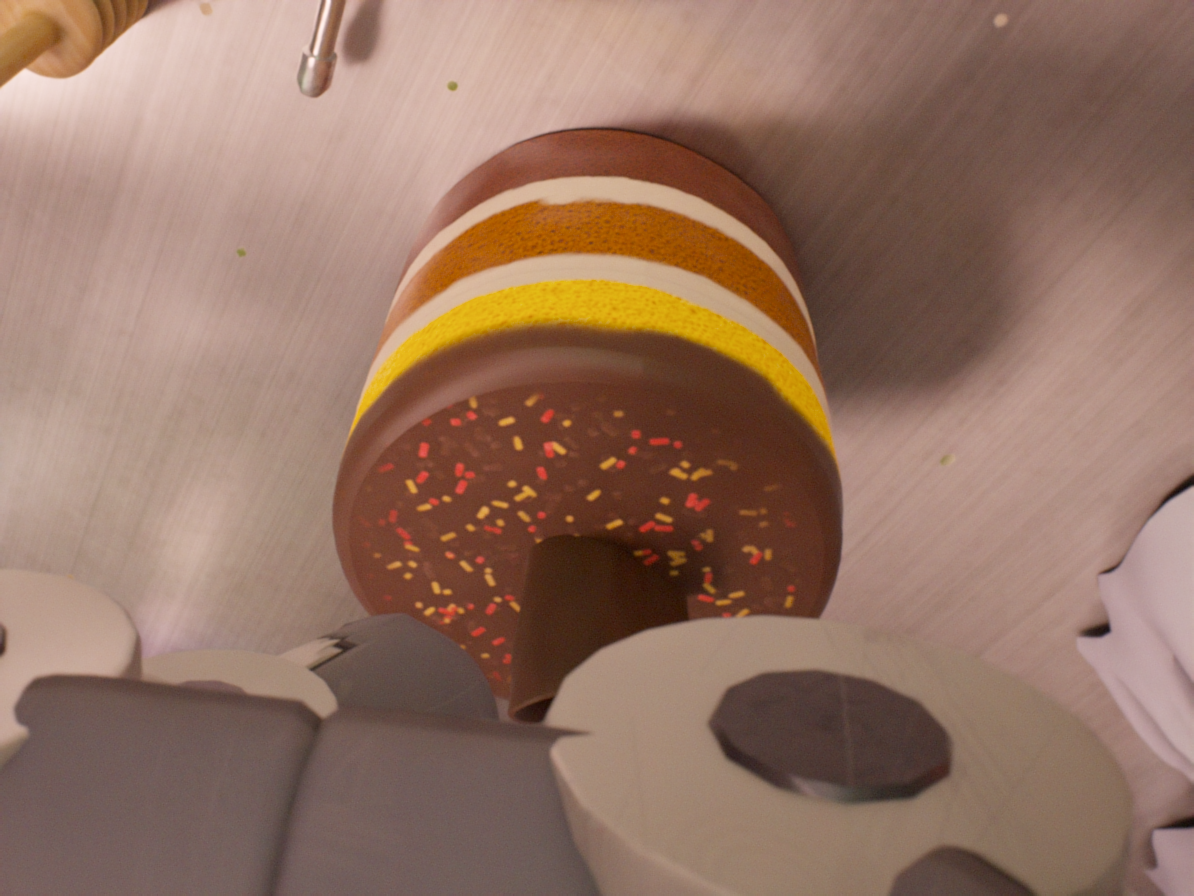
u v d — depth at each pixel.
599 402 0.162
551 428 0.165
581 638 0.161
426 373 0.167
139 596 0.319
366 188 0.233
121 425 0.281
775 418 0.163
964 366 0.241
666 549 0.177
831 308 0.236
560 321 0.164
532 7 0.207
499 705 0.328
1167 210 0.214
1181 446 0.246
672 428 0.163
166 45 0.220
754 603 0.182
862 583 0.282
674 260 0.181
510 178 0.210
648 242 0.183
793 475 0.166
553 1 0.206
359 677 0.108
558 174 0.205
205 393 0.271
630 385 0.159
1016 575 0.274
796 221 0.226
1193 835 0.318
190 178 0.237
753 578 0.179
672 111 0.215
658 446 0.165
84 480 0.294
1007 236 0.222
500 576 0.185
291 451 0.279
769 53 0.207
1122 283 0.224
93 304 0.260
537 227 0.190
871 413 0.251
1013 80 0.203
